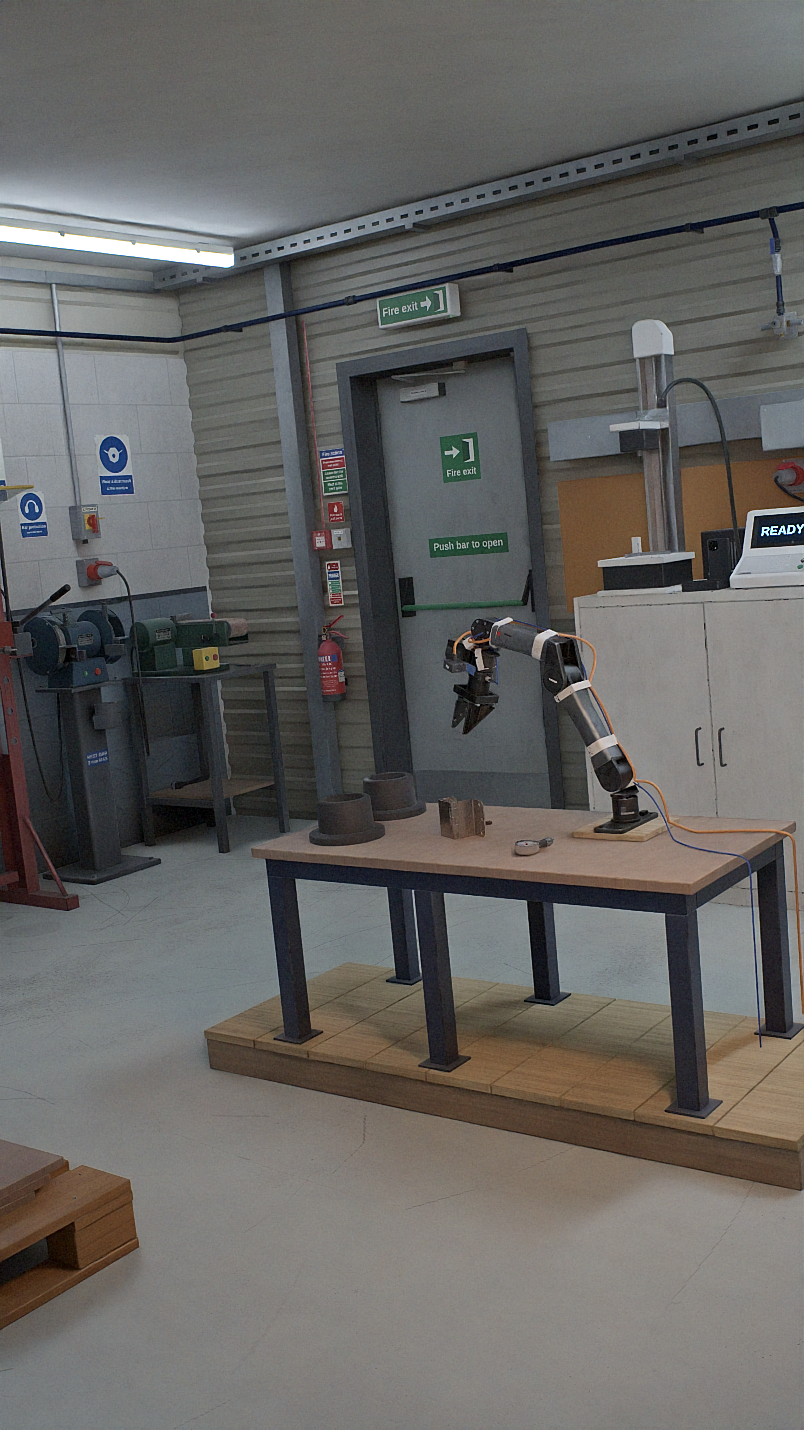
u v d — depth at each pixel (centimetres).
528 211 561.3
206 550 698.2
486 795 637.7
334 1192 293.8
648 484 496.1
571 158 527.3
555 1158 299.9
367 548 635.0
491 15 367.9
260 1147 319.0
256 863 600.3
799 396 497.6
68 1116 346.6
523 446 576.5
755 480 520.0
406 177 533.4
